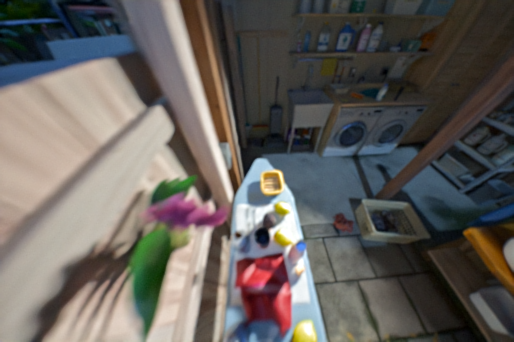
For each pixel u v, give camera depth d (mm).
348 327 1080
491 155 1689
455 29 1513
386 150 2391
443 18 1475
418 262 1358
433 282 1244
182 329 446
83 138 247
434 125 2325
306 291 584
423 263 1350
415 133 2418
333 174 2166
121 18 324
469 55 1596
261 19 1630
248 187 958
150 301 269
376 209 1654
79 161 233
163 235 304
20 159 168
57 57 1994
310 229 1616
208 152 583
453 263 1028
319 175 2159
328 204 1824
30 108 178
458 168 1908
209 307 752
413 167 1259
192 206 222
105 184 240
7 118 159
